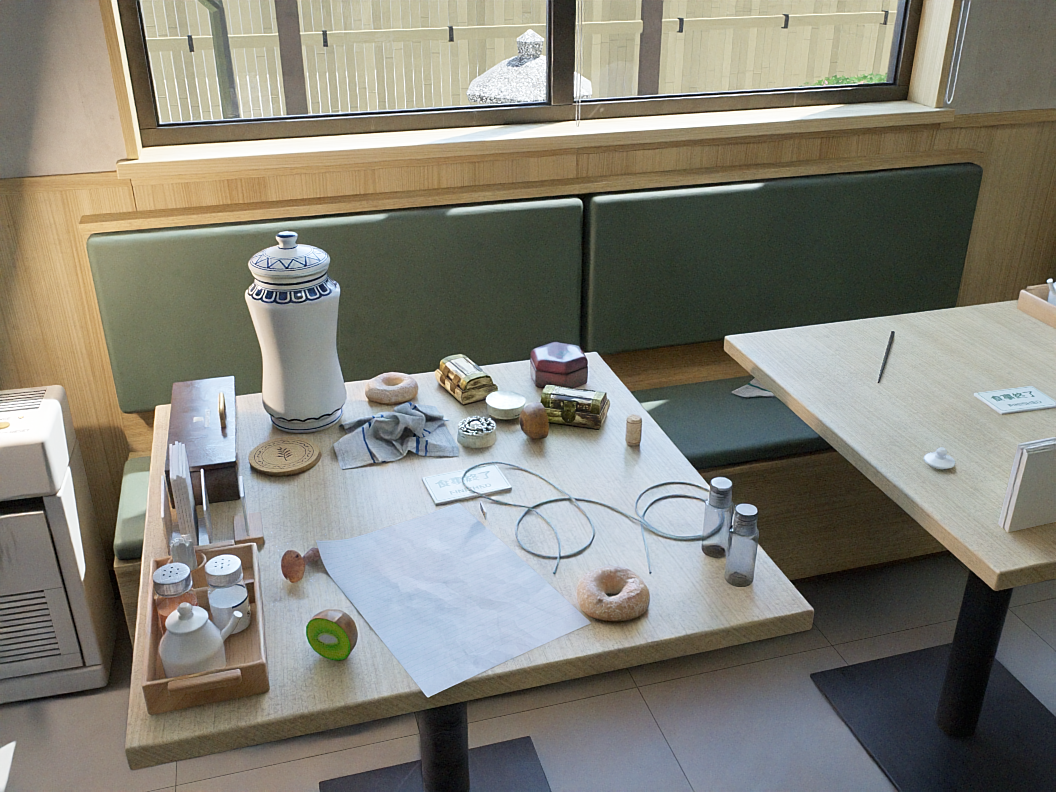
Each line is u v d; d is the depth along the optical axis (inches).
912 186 91.75
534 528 51.24
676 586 47.00
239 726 39.23
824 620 88.21
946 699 74.99
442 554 49.19
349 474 55.95
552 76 85.48
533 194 82.86
